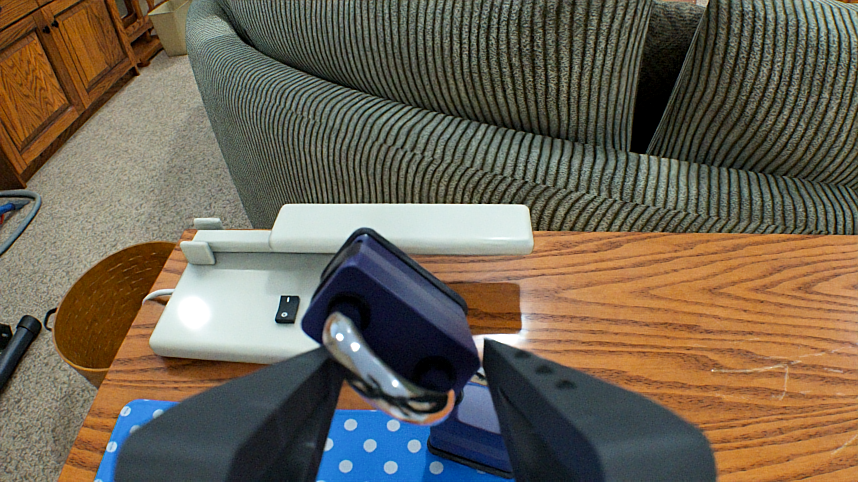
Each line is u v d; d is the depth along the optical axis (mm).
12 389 1097
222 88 830
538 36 491
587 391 92
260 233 373
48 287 1372
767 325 333
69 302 957
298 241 342
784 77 431
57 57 1904
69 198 1720
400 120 625
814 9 410
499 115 600
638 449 68
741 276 370
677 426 73
